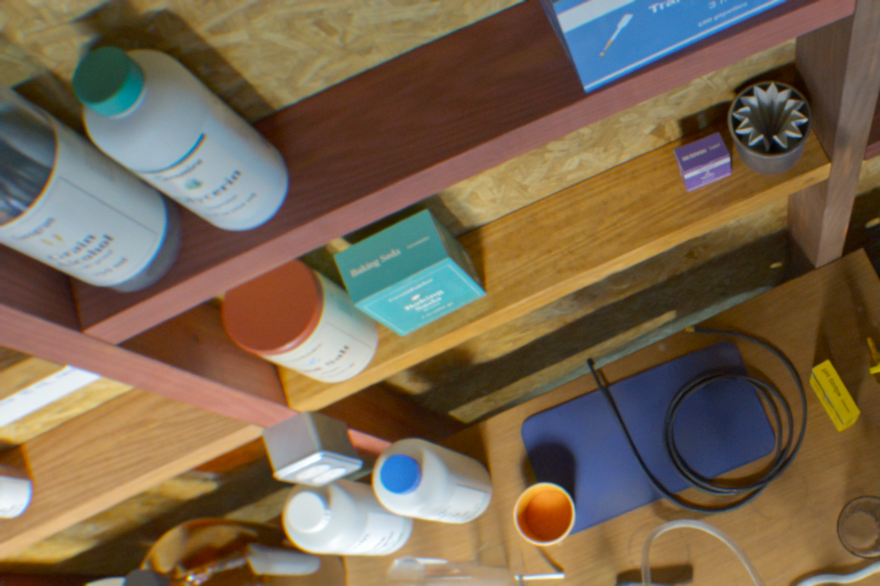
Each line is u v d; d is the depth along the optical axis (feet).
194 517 4.685
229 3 1.815
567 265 3.208
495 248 3.219
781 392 4.329
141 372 2.371
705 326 4.394
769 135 3.273
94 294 2.085
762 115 3.218
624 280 4.398
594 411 4.292
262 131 2.177
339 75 2.186
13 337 1.933
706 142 3.135
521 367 4.895
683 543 4.176
